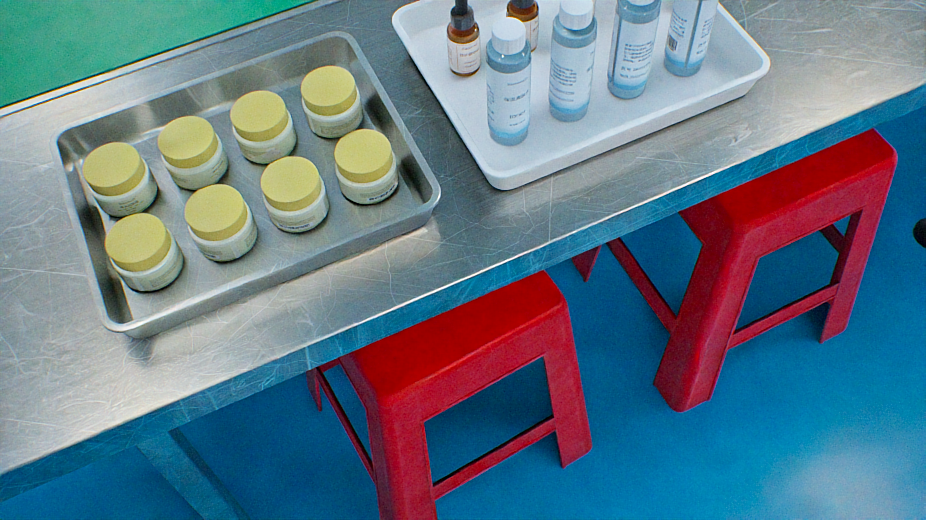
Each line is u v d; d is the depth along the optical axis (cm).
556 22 81.0
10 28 99.4
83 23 99.5
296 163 81.7
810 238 173.1
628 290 168.3
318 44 91.8
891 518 144.3
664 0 98.0
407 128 90.1
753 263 127.9
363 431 155.2
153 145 89.5
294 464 152.5
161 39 97.7
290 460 152.9
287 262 77.2
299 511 148.1
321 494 149.5
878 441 151.1
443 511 147.3
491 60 79.1
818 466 149.2
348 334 79.1
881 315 163.7
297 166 81.5
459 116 90.1
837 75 91.9
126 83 94.7
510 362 117.2
